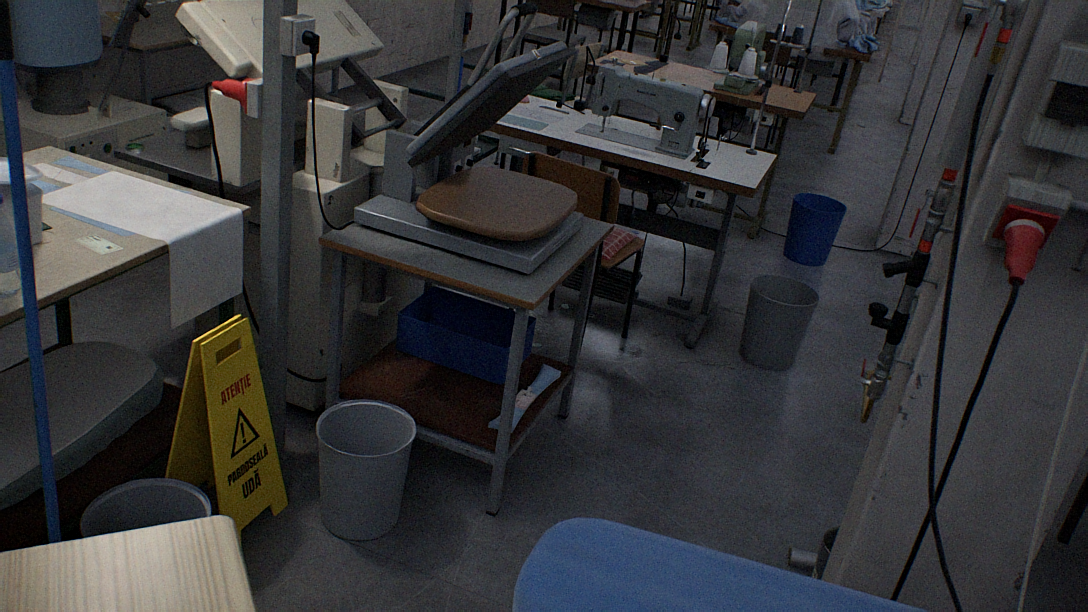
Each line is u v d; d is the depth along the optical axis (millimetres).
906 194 5212
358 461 2468
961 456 1882
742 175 3672
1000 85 1835
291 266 2898
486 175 2913
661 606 1304
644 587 1333
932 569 1994
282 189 2495
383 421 2709
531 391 2995
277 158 2449
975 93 1649
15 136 1600
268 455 2586
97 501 2244
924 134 5068
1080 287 1690
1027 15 1750
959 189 1948
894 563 2022
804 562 2765
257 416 2520
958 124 1681
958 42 4852
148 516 2353
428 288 3327
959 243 1744
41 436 1859
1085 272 1678
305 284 2903
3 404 2458
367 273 3121
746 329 3879
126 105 3986
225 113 2565
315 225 2808
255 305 3009
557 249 2785
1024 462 1840
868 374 2242
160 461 2538
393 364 3060
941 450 1893
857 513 2079
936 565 1987
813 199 5087
